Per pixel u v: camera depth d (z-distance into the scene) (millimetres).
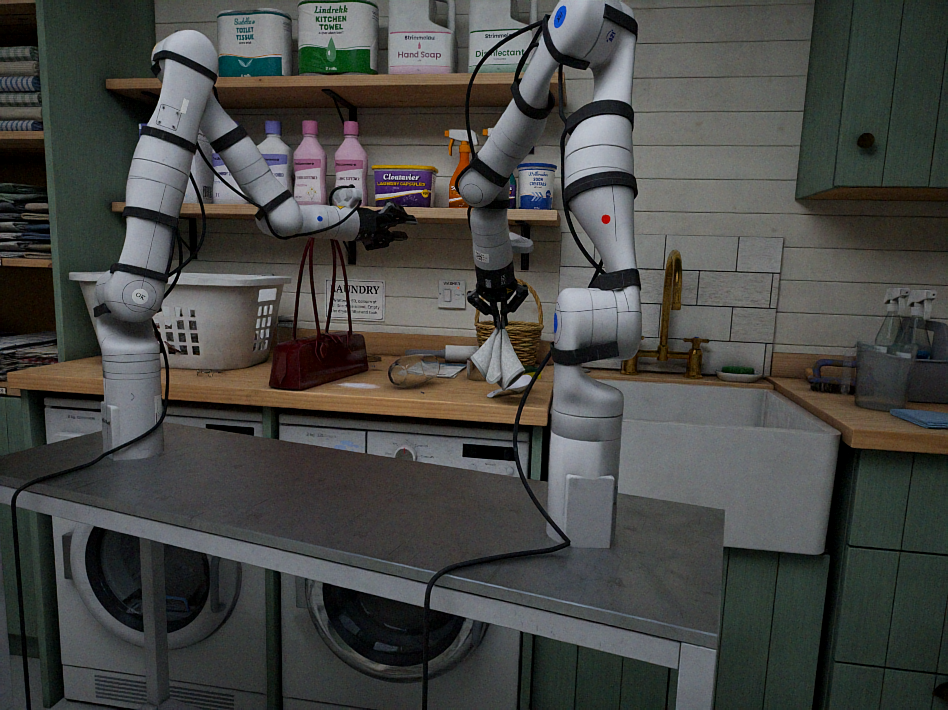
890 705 1388
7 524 1859
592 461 827
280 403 1481
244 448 1230
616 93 879
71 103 1749
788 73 1789
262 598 1627
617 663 1497
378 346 2072
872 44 1481
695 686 666
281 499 978
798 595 1407
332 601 1569
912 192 1596
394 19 1756
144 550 1432
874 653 1378
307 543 831
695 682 666
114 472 1075
